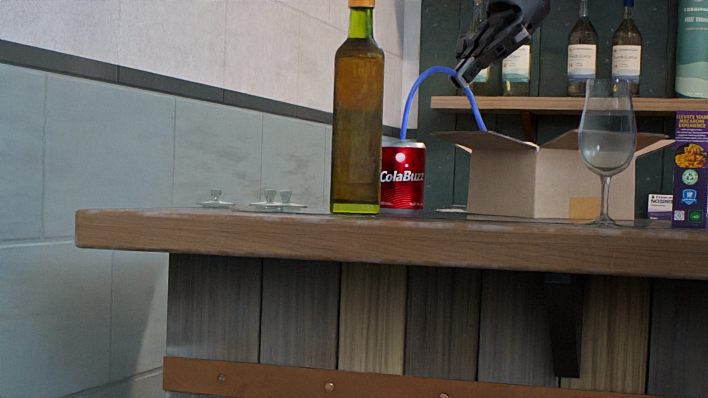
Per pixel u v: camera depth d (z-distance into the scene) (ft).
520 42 5.490
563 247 4.155
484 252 4.252
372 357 5.104
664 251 4.037
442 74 11.849
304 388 5.209
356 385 5.127
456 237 4.284
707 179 4.611
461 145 5.693
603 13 11.279
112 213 4.756
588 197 5.359
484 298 4.927
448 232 4.293
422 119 11.944
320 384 5.183
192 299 5.388
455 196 11.870
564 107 10.789
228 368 5.328
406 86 12.041
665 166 11.159
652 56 11.145
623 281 4.735
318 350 5.187
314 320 5.186
